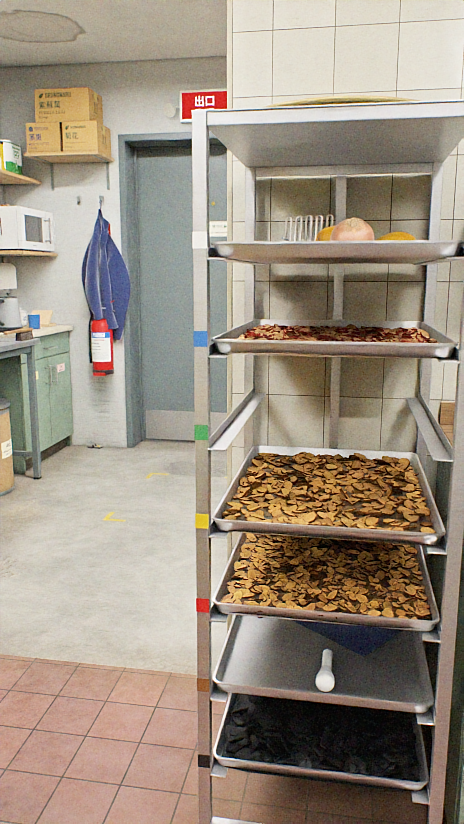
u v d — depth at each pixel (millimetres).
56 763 1697
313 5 1604
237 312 1776
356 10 1590
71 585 2671
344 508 1368
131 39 3912
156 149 4591
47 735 1800
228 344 1183
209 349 1178
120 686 2015
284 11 1617
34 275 4689
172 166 4595
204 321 1163
